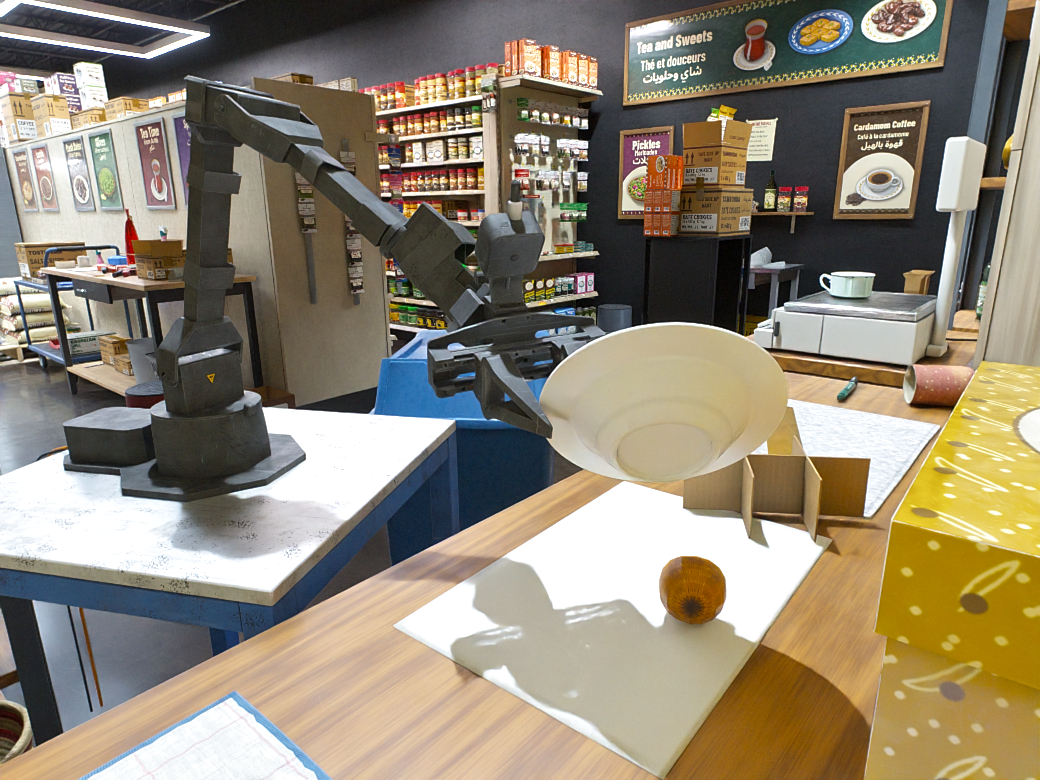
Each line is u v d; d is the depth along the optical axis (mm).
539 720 447
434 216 621
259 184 3562
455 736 434
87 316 5913
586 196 5935
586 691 472
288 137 637
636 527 713
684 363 432
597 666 497
